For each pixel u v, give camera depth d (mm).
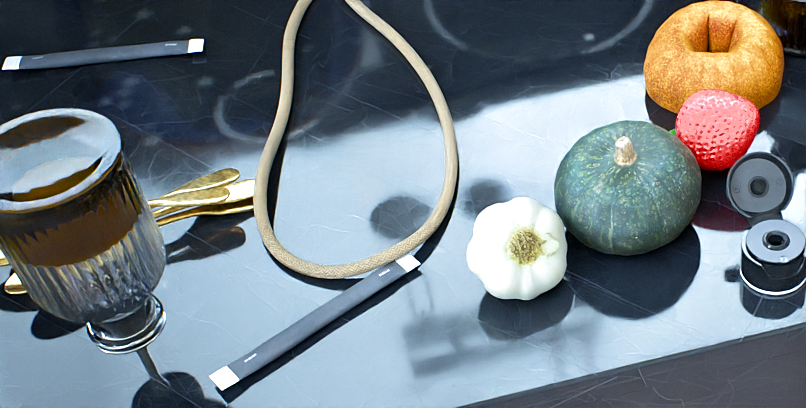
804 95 704
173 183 677
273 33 763
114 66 747
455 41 751
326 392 577
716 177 662
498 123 699
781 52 702
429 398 572
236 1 787
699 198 619
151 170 684
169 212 643
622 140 599
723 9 713
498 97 714
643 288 612
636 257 626
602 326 596
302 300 616
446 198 651
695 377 601
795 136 681
